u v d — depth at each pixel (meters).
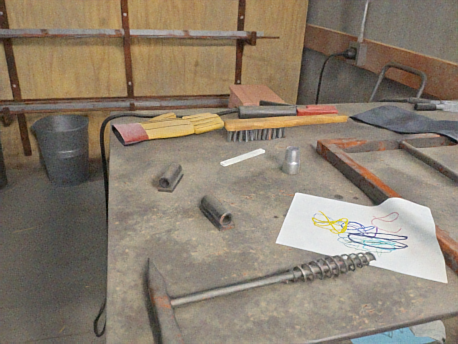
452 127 0.903
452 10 1.499
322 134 0.908
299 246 0.516
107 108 2.279
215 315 0.406
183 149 0.792
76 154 2.274
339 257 0.468
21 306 1.500
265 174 0.706
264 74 2.685
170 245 0.508
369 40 1.977
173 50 2.460
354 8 2.129
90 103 2.284
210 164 0.734
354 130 0.942
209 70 2.574
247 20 2.499
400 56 1.750
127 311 0.406
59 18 2.220
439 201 0.646
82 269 1.707
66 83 2.382
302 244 0.521
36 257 1.763
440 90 1.543
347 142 0.801
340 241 0.531
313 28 2.509
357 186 0.679
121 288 0.435
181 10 2.371
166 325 0.370
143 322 0.394
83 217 2.067
